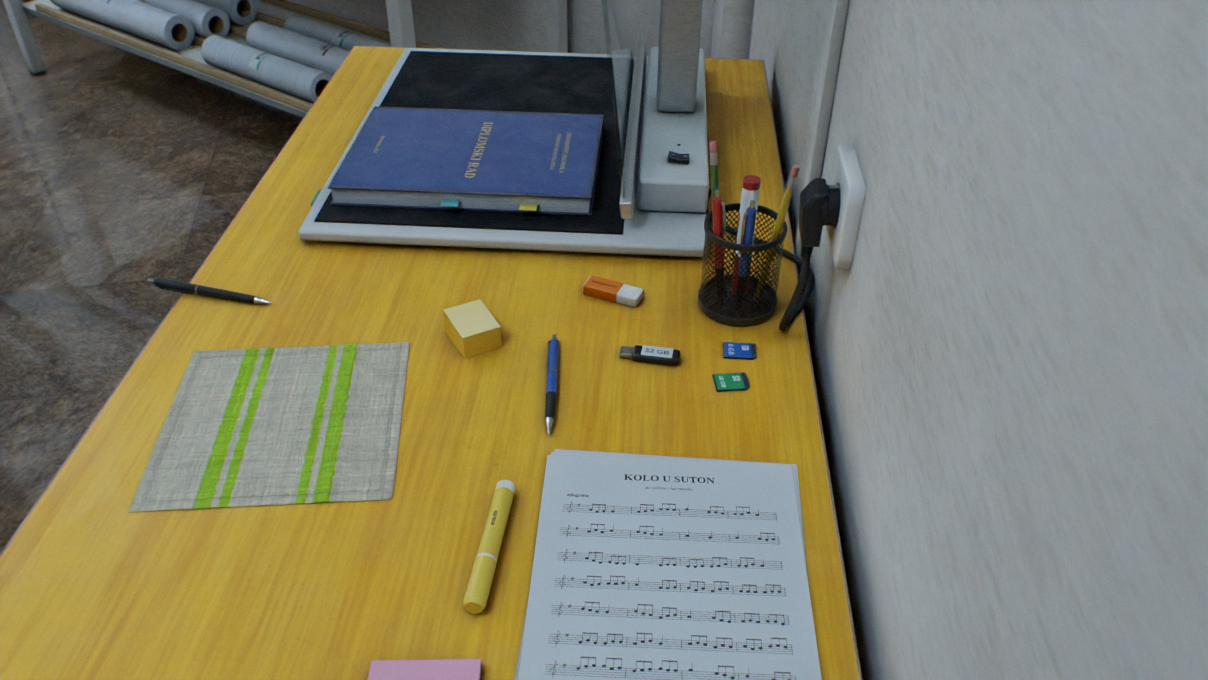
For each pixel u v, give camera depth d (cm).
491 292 104.9
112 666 69.0
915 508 63.2
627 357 96.0
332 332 99.2
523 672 68.6
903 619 64.8
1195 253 31.9
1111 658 36.2
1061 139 42.9
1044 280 44.1
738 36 200.6
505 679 68.4
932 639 58.2
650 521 79.5
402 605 73.2
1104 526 37.3
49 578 74.9
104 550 77.0
